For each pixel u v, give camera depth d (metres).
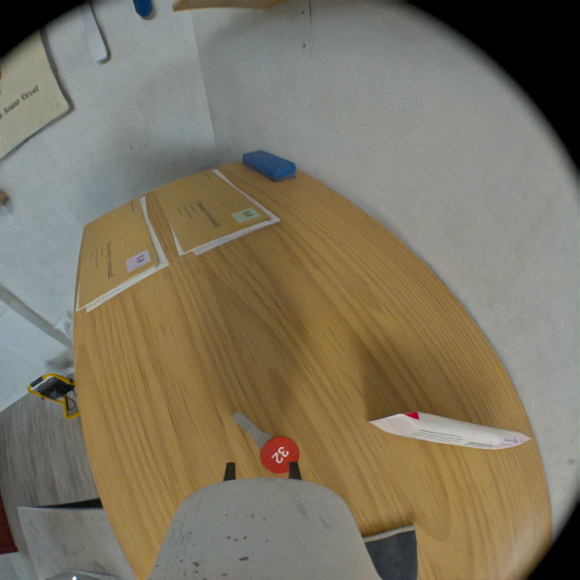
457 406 0.128
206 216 0.254
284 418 0.145
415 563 0.071
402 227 0.215
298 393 0.152
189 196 0.288
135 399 0.161
